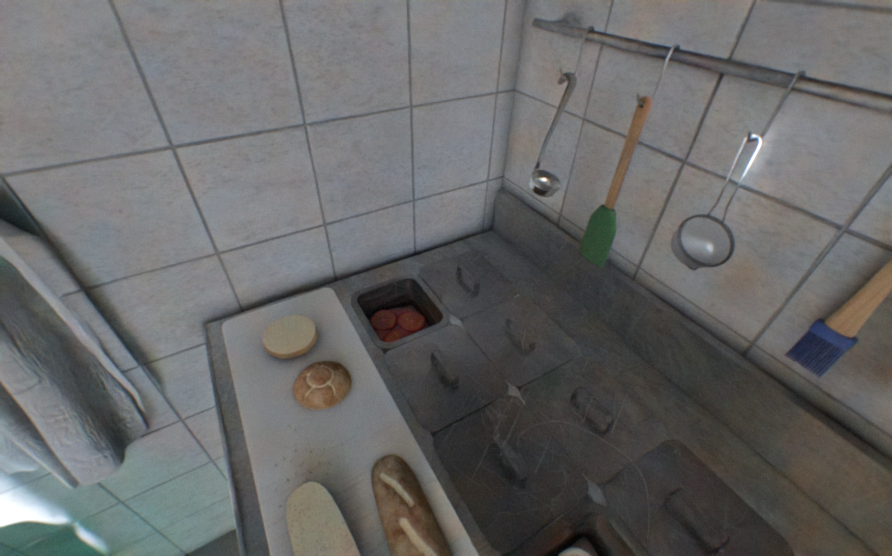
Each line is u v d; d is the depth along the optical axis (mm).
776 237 514
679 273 648
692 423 626
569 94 625
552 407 638
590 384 672
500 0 725
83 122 534
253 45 579
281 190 721
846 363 491
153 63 535
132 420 784
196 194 654
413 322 848
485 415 626
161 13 512
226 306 799
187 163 622
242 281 786
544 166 842
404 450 571
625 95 633
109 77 521
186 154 615
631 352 732
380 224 875
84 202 584
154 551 1128
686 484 550
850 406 501
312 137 695
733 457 586
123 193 602
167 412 875
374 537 488
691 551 490
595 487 551
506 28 761
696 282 627
